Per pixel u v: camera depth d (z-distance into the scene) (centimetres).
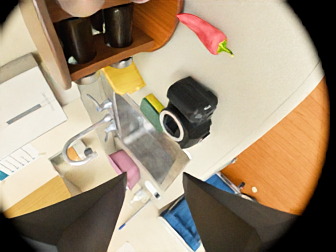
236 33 18.1
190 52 25.1
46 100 52.1
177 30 24.6
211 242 6.9
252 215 5.1
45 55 19.3
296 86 15.8
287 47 14.6
